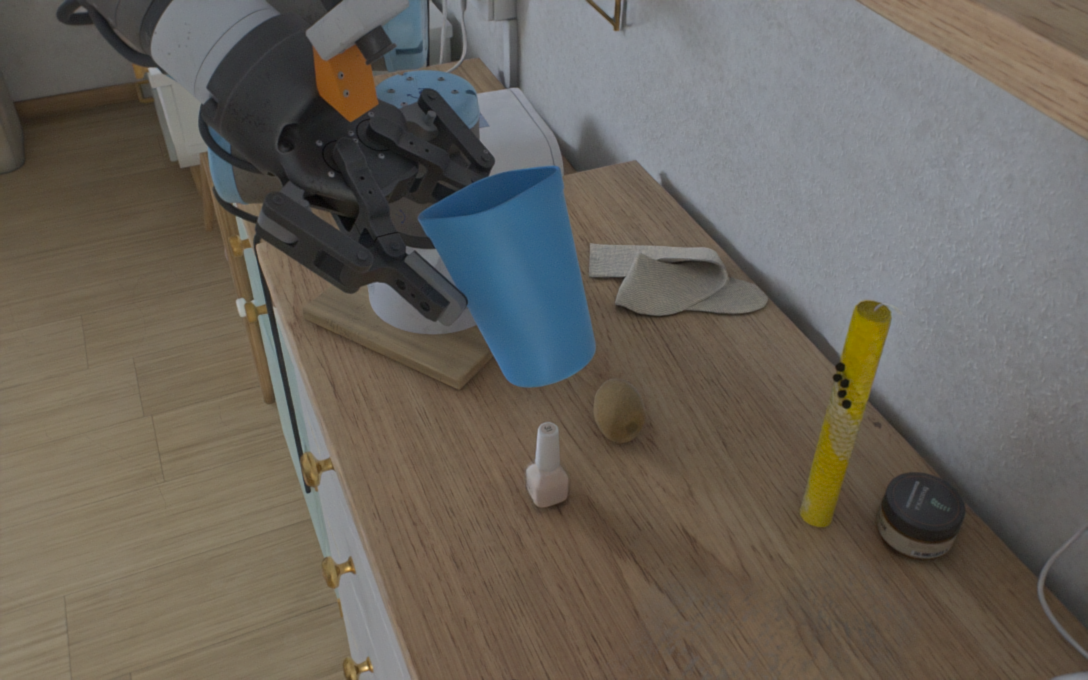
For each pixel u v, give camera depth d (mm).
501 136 1231
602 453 818
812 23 845
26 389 2095
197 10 504
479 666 671
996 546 751
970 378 775
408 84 834
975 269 741
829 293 918
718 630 694
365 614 1073
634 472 803
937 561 740
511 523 762
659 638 688
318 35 468
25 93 2928
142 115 2989
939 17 443
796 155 913
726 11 959
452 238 482
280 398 1615
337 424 839
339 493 998
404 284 505
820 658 678
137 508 1859
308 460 924
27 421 2025
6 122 2672
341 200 509
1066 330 677
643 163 1204
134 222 2564
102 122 2954
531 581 723
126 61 2989
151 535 1813
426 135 562
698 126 1062
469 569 730
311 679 1600
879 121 798
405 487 788
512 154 1213
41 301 2317
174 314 2287
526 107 1289
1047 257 677
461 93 823
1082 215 642
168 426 2019
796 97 891
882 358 870
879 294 852
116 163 2781
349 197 507
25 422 2023
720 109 1013
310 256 491
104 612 1689
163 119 2450
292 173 498
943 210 756
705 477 800
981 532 761
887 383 872
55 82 2943
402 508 772
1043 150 658
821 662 676
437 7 1818
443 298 500
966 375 778
